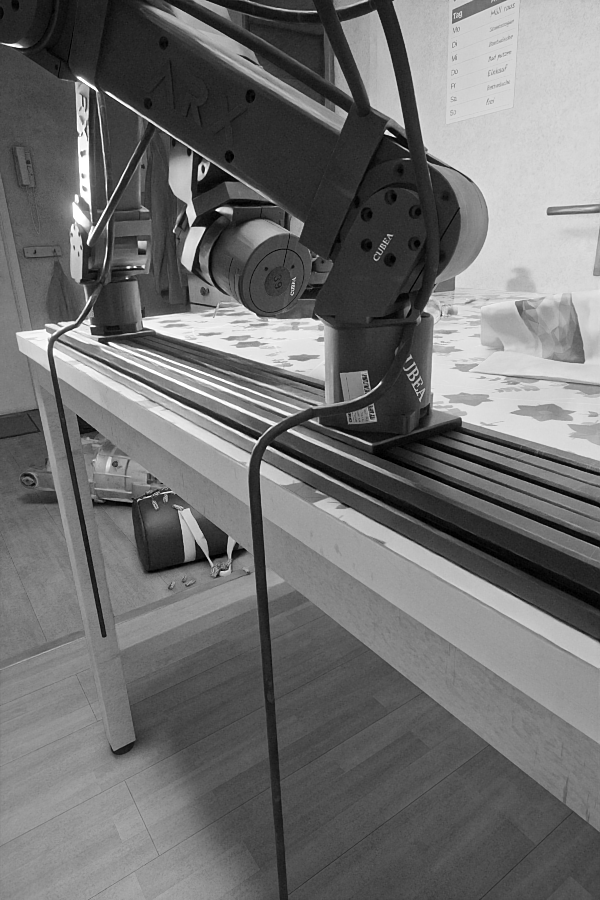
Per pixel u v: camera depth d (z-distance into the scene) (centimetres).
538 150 135.4
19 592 186.4
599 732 20.0
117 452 235.6
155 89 31.5
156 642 126.4
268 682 35.2
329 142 28.0
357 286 28.4
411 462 29.1
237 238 40.9
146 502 190.3
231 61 29.5
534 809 110.8
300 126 28.5
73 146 359.9
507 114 139.6
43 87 342.8
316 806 113.2
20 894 100.0
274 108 28.8
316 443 32.5
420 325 30.2
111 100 55.2
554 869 100.4
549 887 97.8
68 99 351.6
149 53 31.0
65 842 108.4
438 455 29.7
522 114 136.5
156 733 131.3
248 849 105.8
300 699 139.2
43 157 352.6
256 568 32.4
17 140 342.8
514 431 41.7
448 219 26.3
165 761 124.2
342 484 31.4
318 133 28.2
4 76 330.9
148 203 305.5
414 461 29.1
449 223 26.3
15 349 370.5
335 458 31.2
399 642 30.0
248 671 148.7
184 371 50.5
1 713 138.7
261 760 123.5
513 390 51.9
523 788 115.0
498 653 23.0
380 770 120.1
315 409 31.1
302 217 30.1
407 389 31.0
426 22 152.3
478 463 29.3
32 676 150.1
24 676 150.2
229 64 29.4
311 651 154.9
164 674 148.9
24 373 377.4
